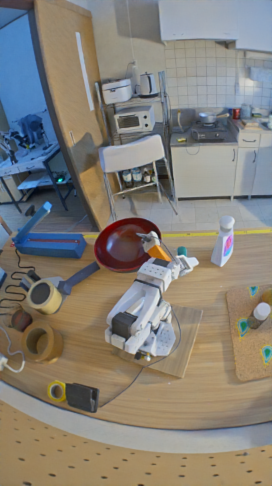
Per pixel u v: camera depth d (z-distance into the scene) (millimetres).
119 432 208
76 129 1352
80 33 1154
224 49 1521
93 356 389
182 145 1680
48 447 64
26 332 378
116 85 1466
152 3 1221
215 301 497
